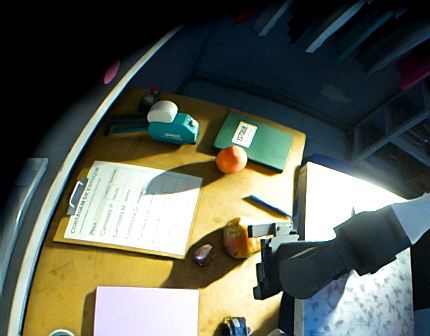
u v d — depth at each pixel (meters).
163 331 0.580
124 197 0.537
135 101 0.532
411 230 0.397
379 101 1.658
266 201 0.726
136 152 0.551
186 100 0.615
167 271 0.600
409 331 0.937
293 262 0.378
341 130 2.005
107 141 0.504
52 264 0.450
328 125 1.942
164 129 0.532
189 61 1.058
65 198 0.458
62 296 0.466
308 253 0.388
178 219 0.610
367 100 1.664
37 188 0.116
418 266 1.971
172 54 0.703
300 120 1.811
